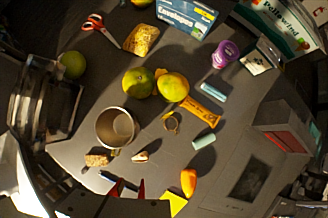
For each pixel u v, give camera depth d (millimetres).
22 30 1112
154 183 313
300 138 228
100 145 309
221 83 365
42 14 1197
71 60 251
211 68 367
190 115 344
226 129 351
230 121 355
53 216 531
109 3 358
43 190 467
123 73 337
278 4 802
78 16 1267
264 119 315
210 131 345
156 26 364
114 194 143
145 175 313
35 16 1173
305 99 1564
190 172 289
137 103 332
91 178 293
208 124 347
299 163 380
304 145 236
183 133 337
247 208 330
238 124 358
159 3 292
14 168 231
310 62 1757
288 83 409
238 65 380
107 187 296
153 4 374
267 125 294
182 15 303
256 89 379
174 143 331
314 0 1030
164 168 321
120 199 109
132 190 295
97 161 289
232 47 299
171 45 361
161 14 334
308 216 251
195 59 364
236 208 326
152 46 354
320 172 404
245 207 330
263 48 275
